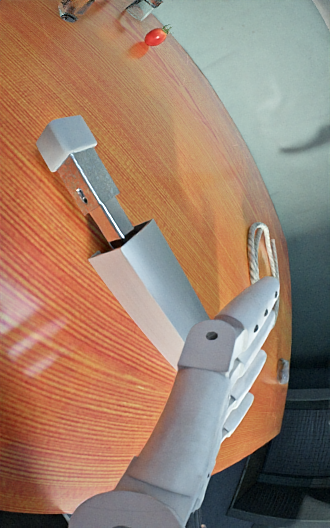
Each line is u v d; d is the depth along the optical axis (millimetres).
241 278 288
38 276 88
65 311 95
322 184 678
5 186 79
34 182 92
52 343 85
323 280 1141
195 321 122
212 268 221
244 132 641
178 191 198
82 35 128
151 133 183
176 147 216
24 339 76
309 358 2768
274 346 410
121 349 115
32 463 54
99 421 90
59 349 87
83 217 113
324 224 823
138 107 176
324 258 991
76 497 58
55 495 51
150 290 101
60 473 61
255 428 272
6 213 79
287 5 226
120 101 156
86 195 93
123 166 146
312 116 494
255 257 338
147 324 121
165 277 109
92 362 99
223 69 480
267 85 476
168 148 202
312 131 536
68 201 107
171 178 193
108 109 143
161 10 347
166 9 343
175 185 196
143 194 157
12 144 83
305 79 406
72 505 53
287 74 419
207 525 1019
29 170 90
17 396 64
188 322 117
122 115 155
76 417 82
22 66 83
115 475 82
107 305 115
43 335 83
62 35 109
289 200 802
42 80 97
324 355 2504
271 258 463
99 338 106
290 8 231
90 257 111
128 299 114
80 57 125
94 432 85
